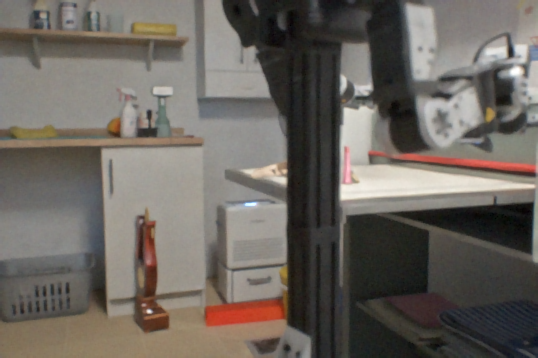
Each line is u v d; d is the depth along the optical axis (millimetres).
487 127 723
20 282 2627
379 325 1848
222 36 3028
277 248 2872
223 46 3036
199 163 2752
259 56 924
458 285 1866
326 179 802
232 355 2259
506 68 769
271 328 2555
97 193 3147
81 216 3130
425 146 636
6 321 2653
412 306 1630
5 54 2917
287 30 806
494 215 1442
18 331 2544
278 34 854
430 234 2009
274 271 2879
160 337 2459
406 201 897
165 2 3166
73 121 3064
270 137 3466
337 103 802
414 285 1879
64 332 2527
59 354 2284
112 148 2604
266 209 2830
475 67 730
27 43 2947
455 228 1267
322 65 779
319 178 797
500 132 857
